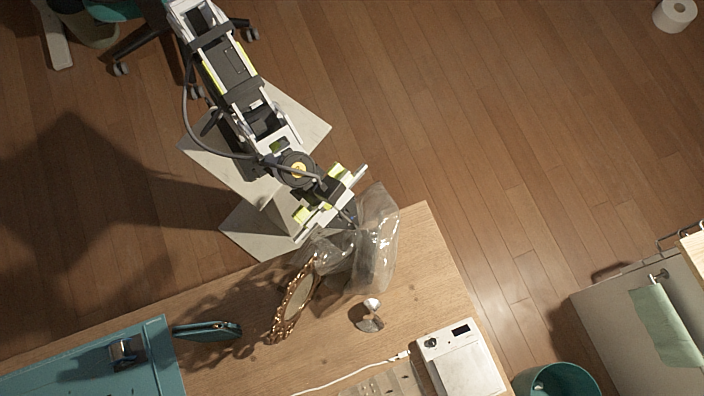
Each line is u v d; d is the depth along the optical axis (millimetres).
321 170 996
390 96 2142
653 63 2203
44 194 1993
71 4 2132
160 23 1724
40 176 2017
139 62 2183
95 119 2097
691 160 2061
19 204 1980
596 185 2024
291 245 1925
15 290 1876
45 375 1085
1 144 2058
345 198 1010
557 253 1936
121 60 2186
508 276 1907
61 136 2072
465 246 1942
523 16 2274
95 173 2022
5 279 1888
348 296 1146
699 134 2098
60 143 2062
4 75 2158
